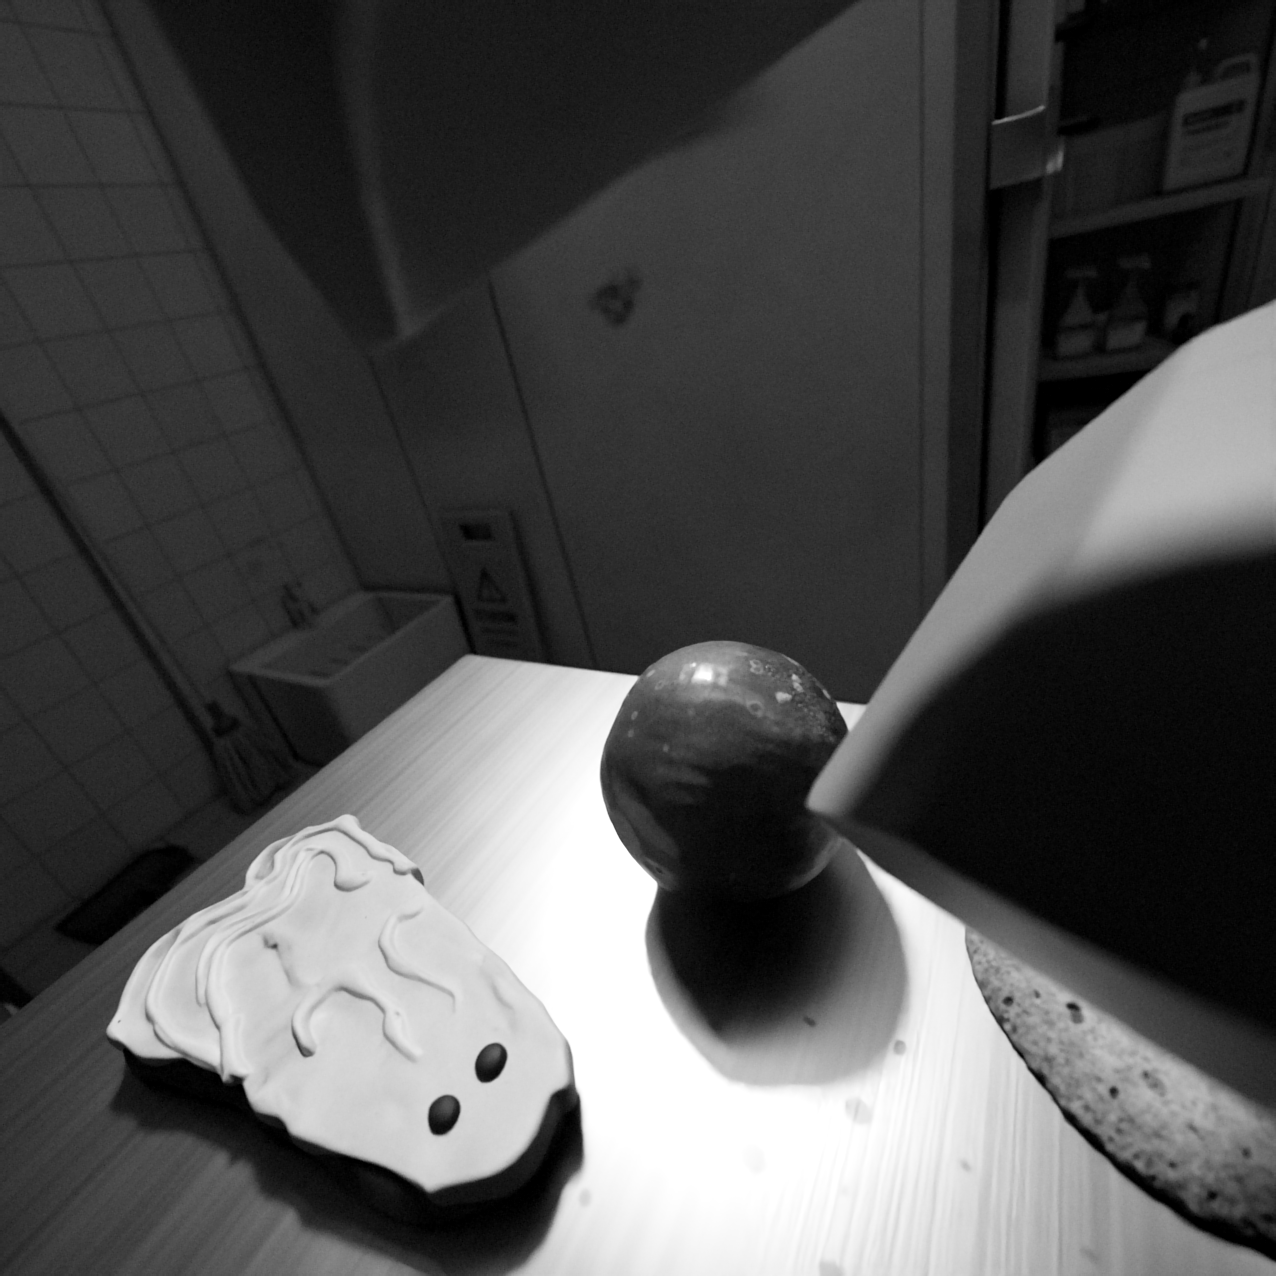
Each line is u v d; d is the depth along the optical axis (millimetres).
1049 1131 91
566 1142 104
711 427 1314
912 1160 92
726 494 1374
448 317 1497
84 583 1596
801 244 1072
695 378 1278
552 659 1940
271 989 129
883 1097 99
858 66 925
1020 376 1091
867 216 1009
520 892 150
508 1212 97
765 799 107
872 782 62
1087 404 2147
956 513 1163
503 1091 102
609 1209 95
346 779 206
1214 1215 79
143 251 1647
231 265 1766
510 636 1880
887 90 923
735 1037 112
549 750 196
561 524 1649
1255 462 54
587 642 1825
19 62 1428
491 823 173
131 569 1677
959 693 60
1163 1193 82
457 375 1571
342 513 2093
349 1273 95
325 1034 117
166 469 1727
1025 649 56
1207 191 1700
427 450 1753
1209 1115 84
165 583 1745
